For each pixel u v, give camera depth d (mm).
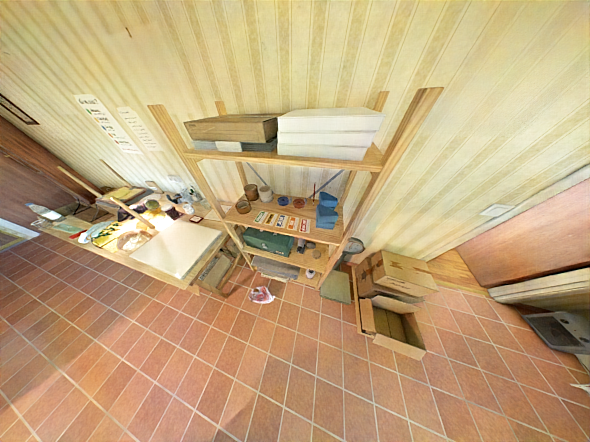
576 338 882
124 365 1002
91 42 661
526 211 1109
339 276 1351
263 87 589
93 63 732
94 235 958
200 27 513
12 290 1466
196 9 484
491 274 1227
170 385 921
